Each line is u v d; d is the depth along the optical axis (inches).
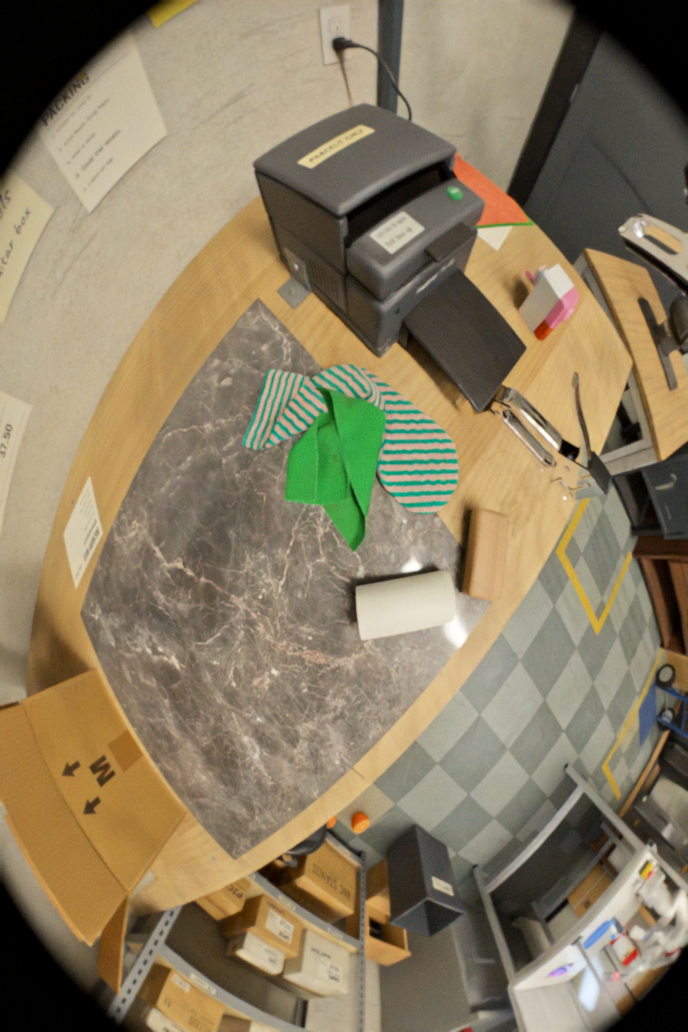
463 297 11.12
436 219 7.93
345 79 8.77
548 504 12.51
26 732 4.39
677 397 12.82
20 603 10.77
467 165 13.15
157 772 12.17
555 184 26.52
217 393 12.72
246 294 12.97
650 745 45.24
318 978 16.72
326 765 12.14
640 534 44.06
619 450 27.03
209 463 12.61
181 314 13.00
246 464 12.59
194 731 12.21
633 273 13.21
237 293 12.98
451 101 13.84
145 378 12.90
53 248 3.90
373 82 9.80
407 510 12.48
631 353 13.10
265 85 6.63
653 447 13.39
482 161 25.39
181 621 12.39
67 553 12.59
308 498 12.41
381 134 6.78
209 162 8.98
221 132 7.79
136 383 12.91
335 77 8.33
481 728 46.73
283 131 10.52
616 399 12.67
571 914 35.39
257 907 21.97
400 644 12.31
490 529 11.10
